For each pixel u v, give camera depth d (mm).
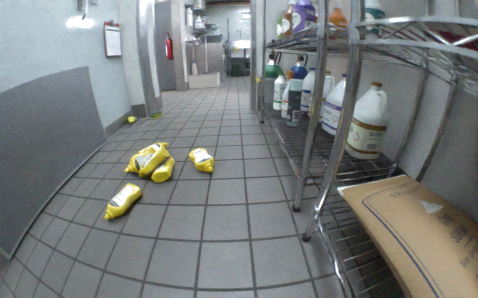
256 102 1618
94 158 868
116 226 472
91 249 363
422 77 349
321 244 450
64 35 466
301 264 399
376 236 250
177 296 310
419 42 94
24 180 323
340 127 282
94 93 868
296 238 478
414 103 407
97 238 408
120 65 1225
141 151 837
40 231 323
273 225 527
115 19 971
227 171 790
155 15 2248
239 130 1211
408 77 444
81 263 306
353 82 235
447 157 309
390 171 546
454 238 126
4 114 197
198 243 462
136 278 329
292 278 365
